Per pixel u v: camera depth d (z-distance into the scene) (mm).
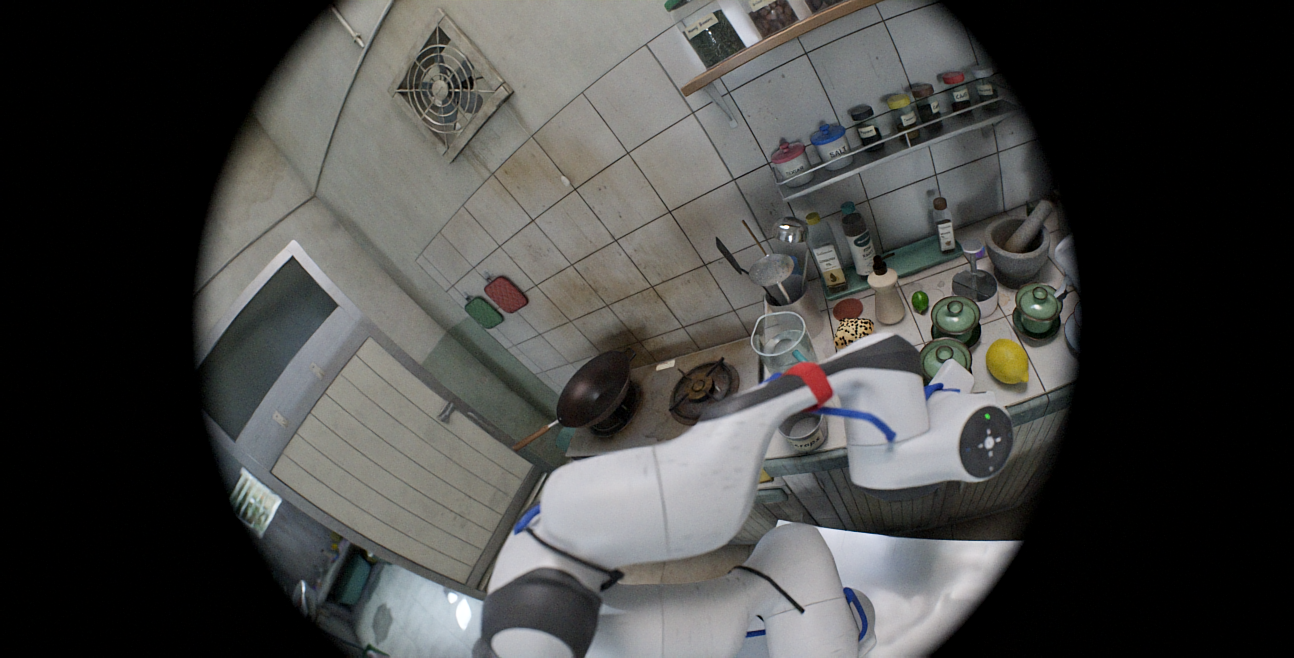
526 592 228
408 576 2396
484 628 212
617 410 1178
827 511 836
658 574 1391
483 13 657
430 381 1382
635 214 991
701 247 1012
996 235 539
